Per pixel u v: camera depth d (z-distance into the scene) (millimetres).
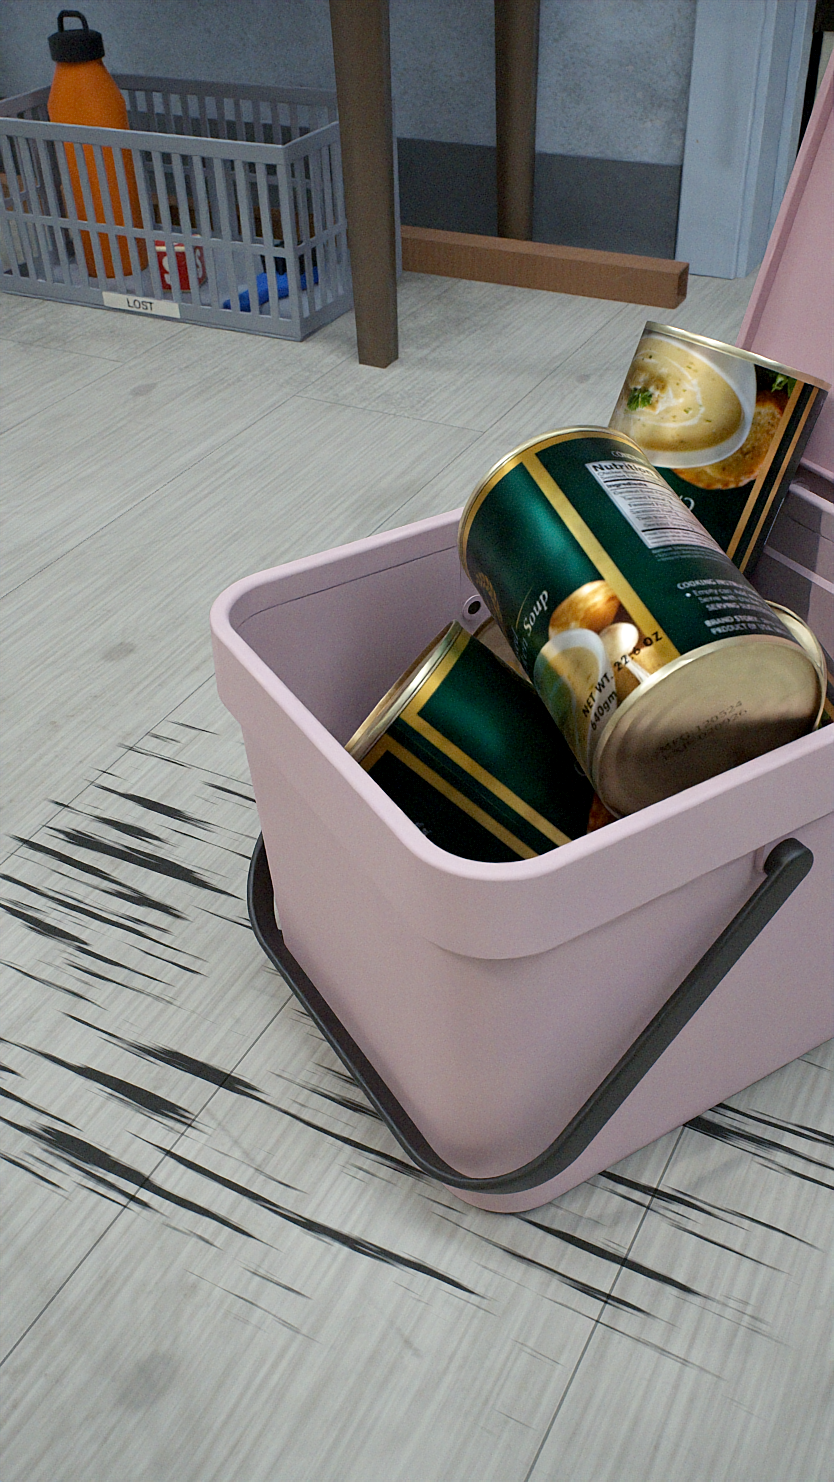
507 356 1179
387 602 551
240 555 913
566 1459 434
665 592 406
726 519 519
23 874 665
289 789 490
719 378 502
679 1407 446
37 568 908
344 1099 551
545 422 1067
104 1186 521
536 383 1129
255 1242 500
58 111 1275
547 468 457
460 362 1171
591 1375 456
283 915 570
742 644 388
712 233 1298
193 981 605
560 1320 472
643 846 397
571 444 463
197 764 731
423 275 1357
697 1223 500
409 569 548
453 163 1394
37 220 1281
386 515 952
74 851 678
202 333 1248
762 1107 541
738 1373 455
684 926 445
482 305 1282
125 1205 514
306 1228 504
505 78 1258
